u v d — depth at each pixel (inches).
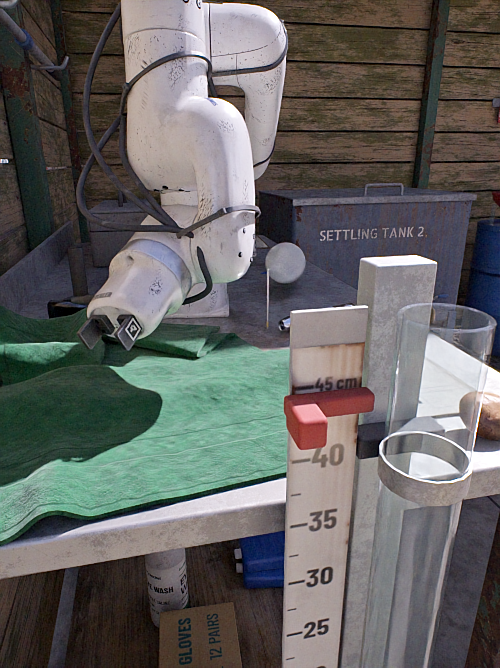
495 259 87.63
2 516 12.74
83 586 41.26
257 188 92.93
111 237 43.29
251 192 17.83
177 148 16.61
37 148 44.50
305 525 11.97
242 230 17.32
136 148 17.45
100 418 17.03
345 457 11.48
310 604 13.01
